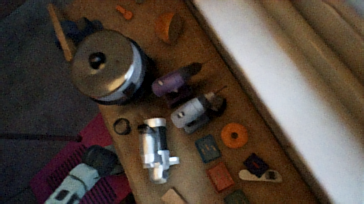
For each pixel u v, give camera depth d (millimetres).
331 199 408
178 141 889
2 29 2702
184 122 679
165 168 812
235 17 530
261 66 489
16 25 2643
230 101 861
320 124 434
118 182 1202
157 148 776
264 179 735
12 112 2377
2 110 2426
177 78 707
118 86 698
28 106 2329
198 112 672
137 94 775
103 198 1208
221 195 803
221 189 802
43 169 1361
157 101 951
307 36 418
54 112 2213
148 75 828
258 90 482
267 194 761
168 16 875
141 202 882
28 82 2398
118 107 1000
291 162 793
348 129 419
